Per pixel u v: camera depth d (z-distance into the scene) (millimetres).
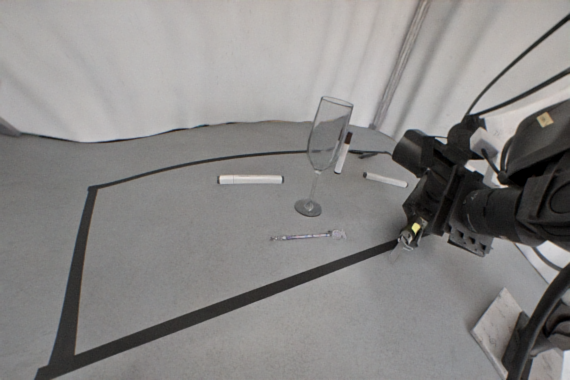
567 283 62
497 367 315
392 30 626
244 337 269
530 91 175
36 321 199
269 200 444
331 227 436
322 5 488
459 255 496
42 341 190
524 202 128
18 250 244
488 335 350
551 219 103
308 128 781
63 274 238
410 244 467
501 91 536
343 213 474
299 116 793
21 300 209
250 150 566
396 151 337
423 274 418
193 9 406
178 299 274
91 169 390
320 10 494
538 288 537
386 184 619
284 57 577
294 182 507
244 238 367
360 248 418
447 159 305
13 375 172
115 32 377
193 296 283
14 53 365
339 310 326
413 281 400
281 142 640
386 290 370
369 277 379
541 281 573
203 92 551
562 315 256
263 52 519
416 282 400
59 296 220
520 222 149
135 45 396
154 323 245
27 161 358
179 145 523
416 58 697
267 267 342
